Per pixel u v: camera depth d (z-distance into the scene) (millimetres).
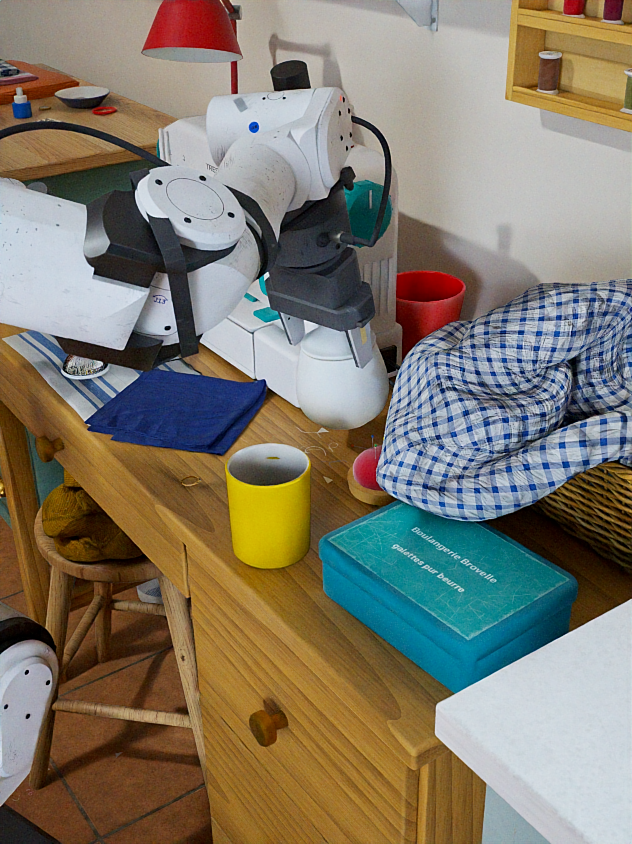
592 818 609
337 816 1001
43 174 1794
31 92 2179
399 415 1044
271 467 1055
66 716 1904
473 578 916
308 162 894
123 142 822
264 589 1002
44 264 685
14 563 2297
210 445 1222
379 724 860
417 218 1562
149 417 1281
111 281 703
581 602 978
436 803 897
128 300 708
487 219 1439
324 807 1020
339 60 1607
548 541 1061
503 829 722
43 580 1857
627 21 1155
